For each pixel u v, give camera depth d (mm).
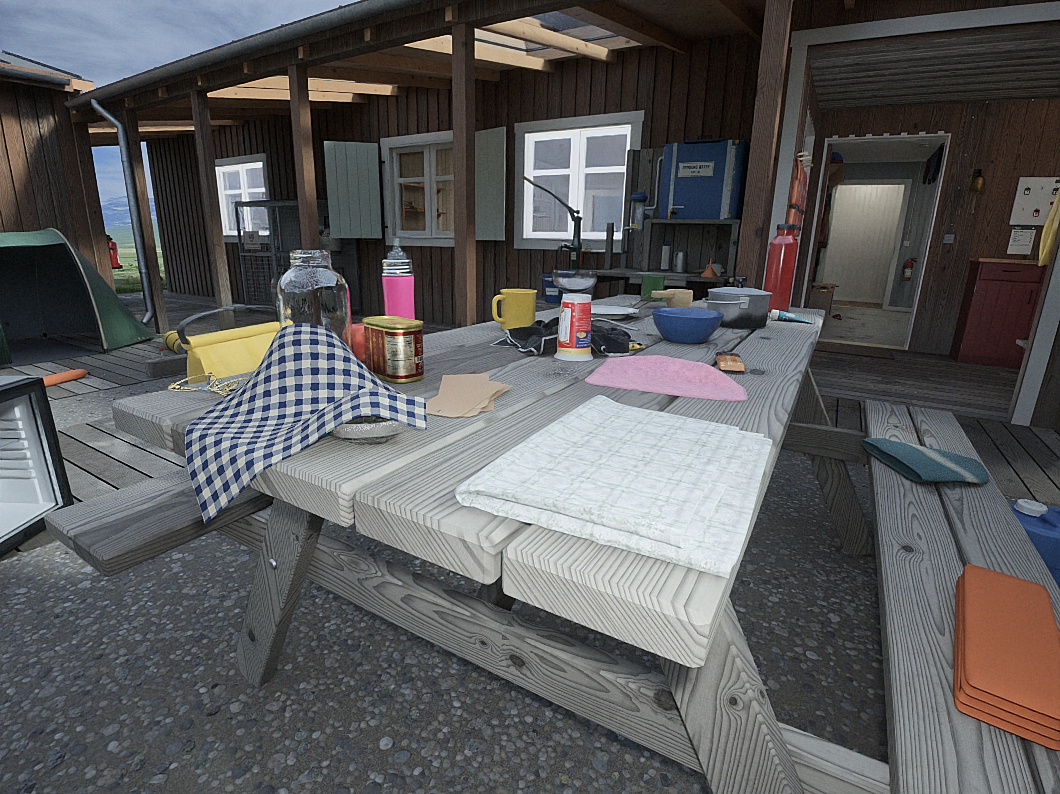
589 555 348
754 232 2257
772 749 530
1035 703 515
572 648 711
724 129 4158
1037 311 2861
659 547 340
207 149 4126
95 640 1237
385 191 6042
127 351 4355
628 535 351
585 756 993
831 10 2956
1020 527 955
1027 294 4251
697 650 297
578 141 4817
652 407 668
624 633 319
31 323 4787
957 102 4482
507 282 5529
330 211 5914
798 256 5325
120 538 865
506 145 5140
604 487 414
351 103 6027
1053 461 2434
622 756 994
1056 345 2798
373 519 420
